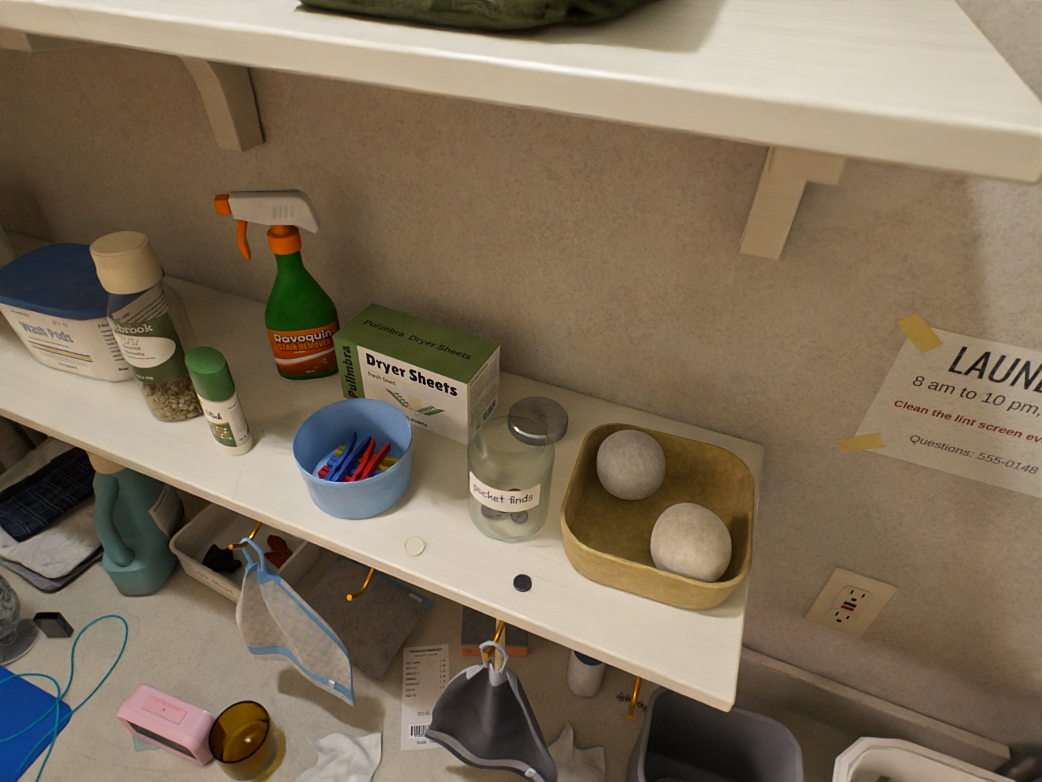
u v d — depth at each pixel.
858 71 0.258
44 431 0.697
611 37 0.297
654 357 0.679
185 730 0.819
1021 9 0.407
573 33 0.302
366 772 0.847
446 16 0.292
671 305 0.633
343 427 0.655
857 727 0.888
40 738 0.876
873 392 0.603
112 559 0.973
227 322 0.842
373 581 1.033
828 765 0.874
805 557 0.763
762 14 0.349
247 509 0.610
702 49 0.282
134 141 0.797
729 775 0.849
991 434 0.580
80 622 1.012
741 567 0.522
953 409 0.580
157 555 1.022
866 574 0.741
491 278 0.702
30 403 0.712
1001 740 0.817
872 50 0.287
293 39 0.294
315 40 0.290
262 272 0.848
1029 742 0.799
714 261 0.588
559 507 0.615
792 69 0.258
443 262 0.716
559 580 0.553
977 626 0.721
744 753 0.800
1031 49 0.416
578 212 0.614
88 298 0.691
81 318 0.670
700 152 0.536
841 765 0.636
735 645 0.510
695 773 0.860
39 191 0.938
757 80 0.244
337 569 1.051
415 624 0.993
